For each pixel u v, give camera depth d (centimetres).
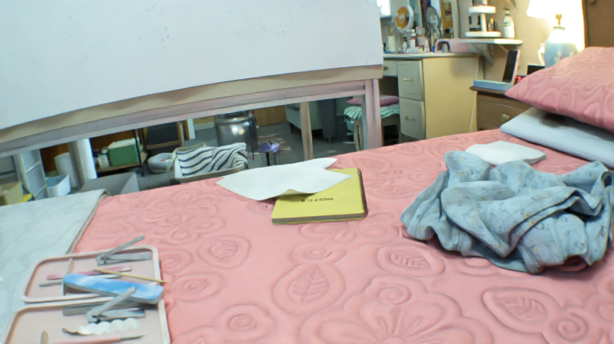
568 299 28.0
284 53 81.8
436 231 39.8
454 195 43.6
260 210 58.1
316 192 60.1
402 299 33.7
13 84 66.4
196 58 77.3
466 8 194.0
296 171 71.0
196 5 74.4
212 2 75.4
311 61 83.6
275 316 33.2
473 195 42.4
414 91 191.0
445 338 27.5
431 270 37.7
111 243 49.6
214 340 30.2
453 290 33.7
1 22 61.4
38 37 65.5
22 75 66.7
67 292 34.4
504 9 164.6
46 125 71.7
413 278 36.8
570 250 30.1
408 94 197.7
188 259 44.7
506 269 35.2
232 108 83.6
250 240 48.7
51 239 47.8
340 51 84.9
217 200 63.5
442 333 28.2
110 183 124.4
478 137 83.4
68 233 49.9
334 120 329.6
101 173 317.6
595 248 30.1
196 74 78.1
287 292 36.9
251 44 79.9
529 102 81.6
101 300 32.9
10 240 47.2
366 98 90.9
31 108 69.1
